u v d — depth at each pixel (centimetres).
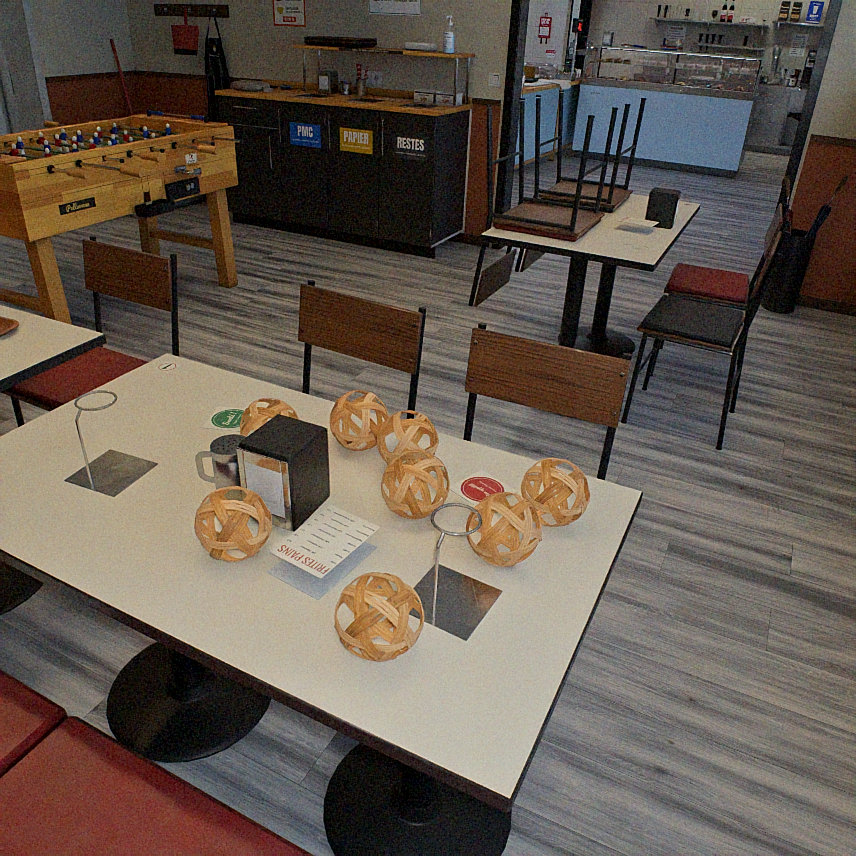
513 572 113.4
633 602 213.6
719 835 151.6
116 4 569.7
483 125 491.1
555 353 171.8
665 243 285.7
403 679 94.3
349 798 153.8
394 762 161.3
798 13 951.9
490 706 91.1
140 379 165.5
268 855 100.2
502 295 441.2
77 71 555.8
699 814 155.8
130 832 101.9
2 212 303.8
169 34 572.3
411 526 122.5
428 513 120.6
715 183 792.1
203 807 105.9
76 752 112.6
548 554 117.5
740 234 599.3
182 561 112.4
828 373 362.2
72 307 398.5
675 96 808.7
